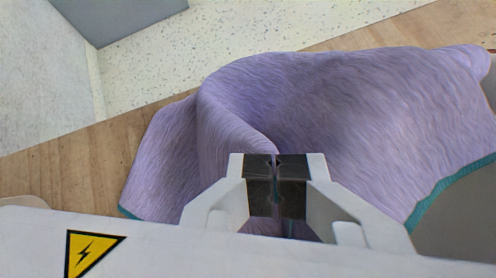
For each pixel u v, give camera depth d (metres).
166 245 0.068
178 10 1.126
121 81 1.168
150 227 0.076
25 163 0.286
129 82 1.150
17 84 0.692
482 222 0.141
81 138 0.265
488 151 0.105
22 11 0.816
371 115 0.107
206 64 1.028
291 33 0.931
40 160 0.279
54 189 0.262
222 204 0.089
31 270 0.074
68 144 0.270
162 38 1.140
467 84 0.100
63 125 0.830
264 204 0.097
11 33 0.734
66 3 0.997
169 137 0.214
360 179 0.105
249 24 1.001
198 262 0.062
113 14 1.084
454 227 0.144
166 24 1.151
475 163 0.106
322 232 0.086
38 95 0.760
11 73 0.684
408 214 0.102
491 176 0.143
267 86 0.183
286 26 0.944
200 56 1.047
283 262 0.057
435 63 0.102
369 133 0.107
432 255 0.145
